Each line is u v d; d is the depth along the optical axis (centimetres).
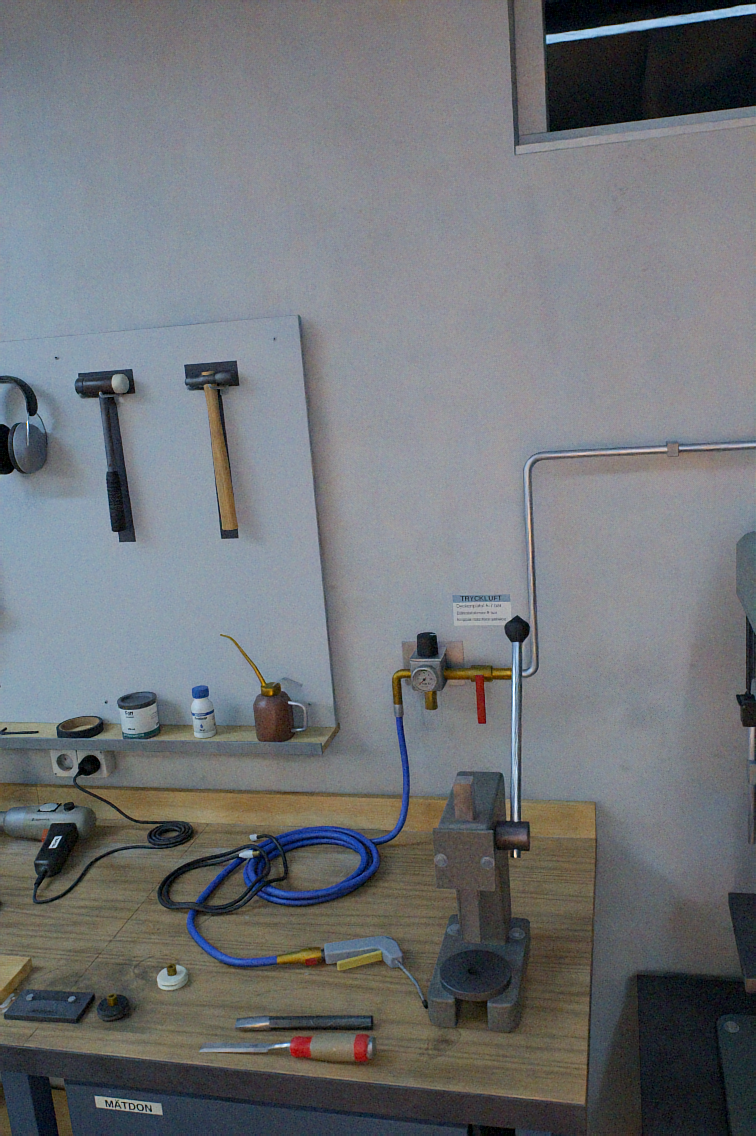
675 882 189.2
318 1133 140.1
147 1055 137.5
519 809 139.5
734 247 161.9
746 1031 167.2
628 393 170.9
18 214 189.0
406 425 181.1
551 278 169.5
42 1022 146.5
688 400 168.9
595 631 181.7
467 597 185.8
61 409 192.9
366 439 183.4
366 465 184.5
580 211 166.1
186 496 191.0
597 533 177.6
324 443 185.4
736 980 190.8
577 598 181.1
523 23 170.6
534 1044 133.7
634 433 172.2
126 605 199.4
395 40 166.6
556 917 163.0
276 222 178.1
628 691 182.8
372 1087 128.9
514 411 176.0
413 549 186.1
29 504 199.2
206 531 191.7
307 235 177.4
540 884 173.3
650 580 177.3
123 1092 146.6
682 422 170.0
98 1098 147.9
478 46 163.9
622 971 195.9
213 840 199.0
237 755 204.8
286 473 185.3
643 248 165.1
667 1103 158.1
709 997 182.5
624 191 163.8
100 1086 147.7
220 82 174.8
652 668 180.8
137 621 199.6
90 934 168.6
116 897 180.0
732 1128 147.2
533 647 179.4
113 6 176.0
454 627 187.7
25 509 199.7
